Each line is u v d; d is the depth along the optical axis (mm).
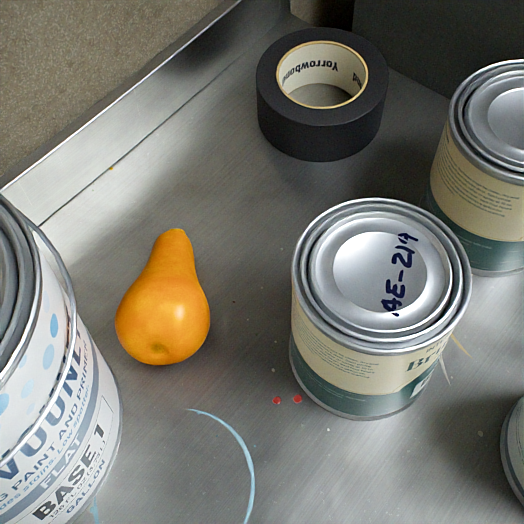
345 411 475
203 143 617
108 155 593
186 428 482
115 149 596
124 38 566
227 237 564
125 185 594
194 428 482
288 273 546
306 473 465
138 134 610
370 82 585
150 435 481
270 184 592
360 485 461
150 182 595
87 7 518
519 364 503
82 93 562
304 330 418
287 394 494
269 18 677
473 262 530
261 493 459
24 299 321
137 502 458
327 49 616
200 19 631
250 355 510
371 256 413
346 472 465
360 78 611
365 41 610
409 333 387
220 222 572
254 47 678
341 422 483
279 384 498
